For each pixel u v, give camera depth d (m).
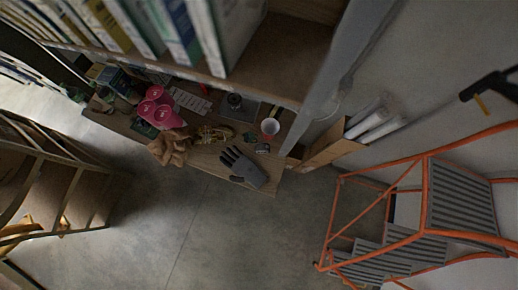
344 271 1.034
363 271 1.028
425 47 0.339
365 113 0.548
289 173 1.555
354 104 0.651
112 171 1.249
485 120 0.399
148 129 0.744
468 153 0.587
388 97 0.458
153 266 1.227
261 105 0.799
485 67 0.280
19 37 0.649
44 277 1.069
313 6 0.370
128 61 0.381
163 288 1.161
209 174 1.545
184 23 0.265
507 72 0.238
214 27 0.220
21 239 0.609
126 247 1.272
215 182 1.517
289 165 1.402
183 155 0.662
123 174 1.379
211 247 1.307
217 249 1.302
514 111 0.323
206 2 0.183
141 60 0.356
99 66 0.724
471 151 0.564
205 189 1.492
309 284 1.197
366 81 0.524
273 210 1.429
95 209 1.147
